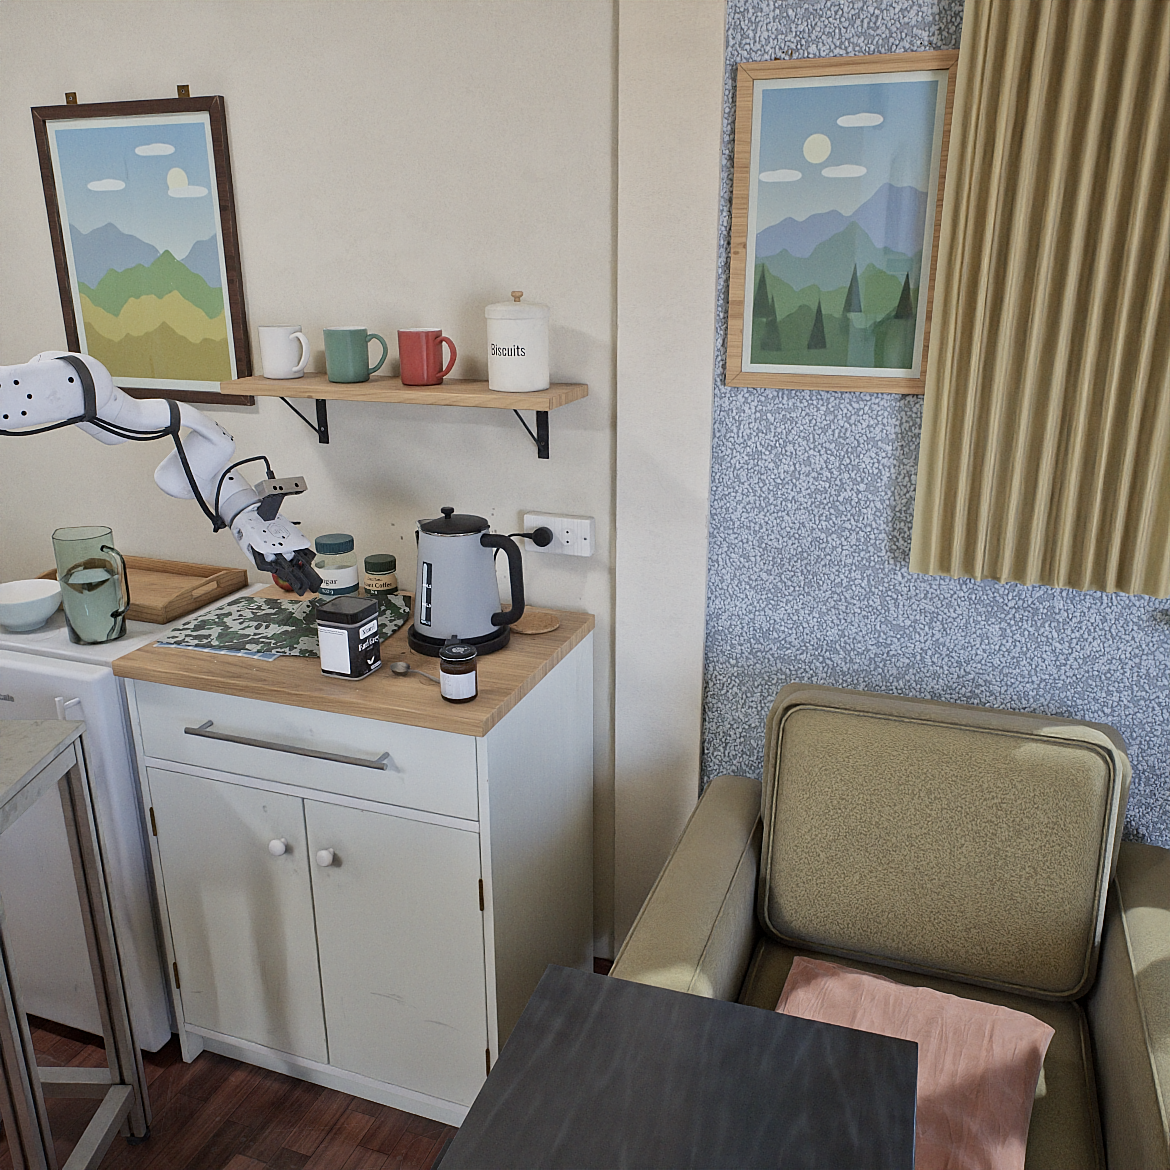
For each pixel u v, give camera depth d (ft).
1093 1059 5.142
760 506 6.024
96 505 7.789
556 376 6.227
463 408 6.502
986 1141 4.058
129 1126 6.093
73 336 7.322
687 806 6.701
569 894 6.660
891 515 5.776
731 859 5.470
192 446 5.608
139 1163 6.003
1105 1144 4.579
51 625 6.564
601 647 6.660
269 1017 6.336
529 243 6.044
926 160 5.189
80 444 7.668
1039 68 4.754
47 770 5.059
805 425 5.795
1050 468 5.279
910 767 5.171
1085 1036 5.093
